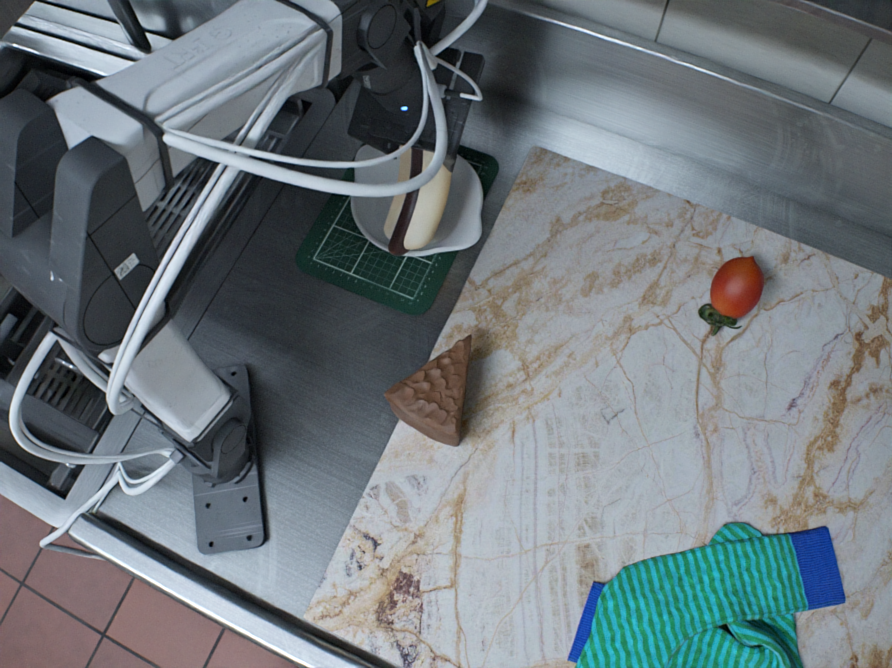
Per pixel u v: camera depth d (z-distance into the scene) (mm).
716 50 725
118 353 399
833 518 688
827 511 691
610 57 774
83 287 352
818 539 674
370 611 671
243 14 410
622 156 869
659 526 694
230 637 1474
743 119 765
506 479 717
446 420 676
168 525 709
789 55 687
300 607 675
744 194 843
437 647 656
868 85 672
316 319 794
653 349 767
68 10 1013
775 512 694
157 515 713
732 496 702
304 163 377
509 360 767
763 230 821
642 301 790
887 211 780
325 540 700
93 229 336
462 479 719
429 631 662
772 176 821
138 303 399
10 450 886
